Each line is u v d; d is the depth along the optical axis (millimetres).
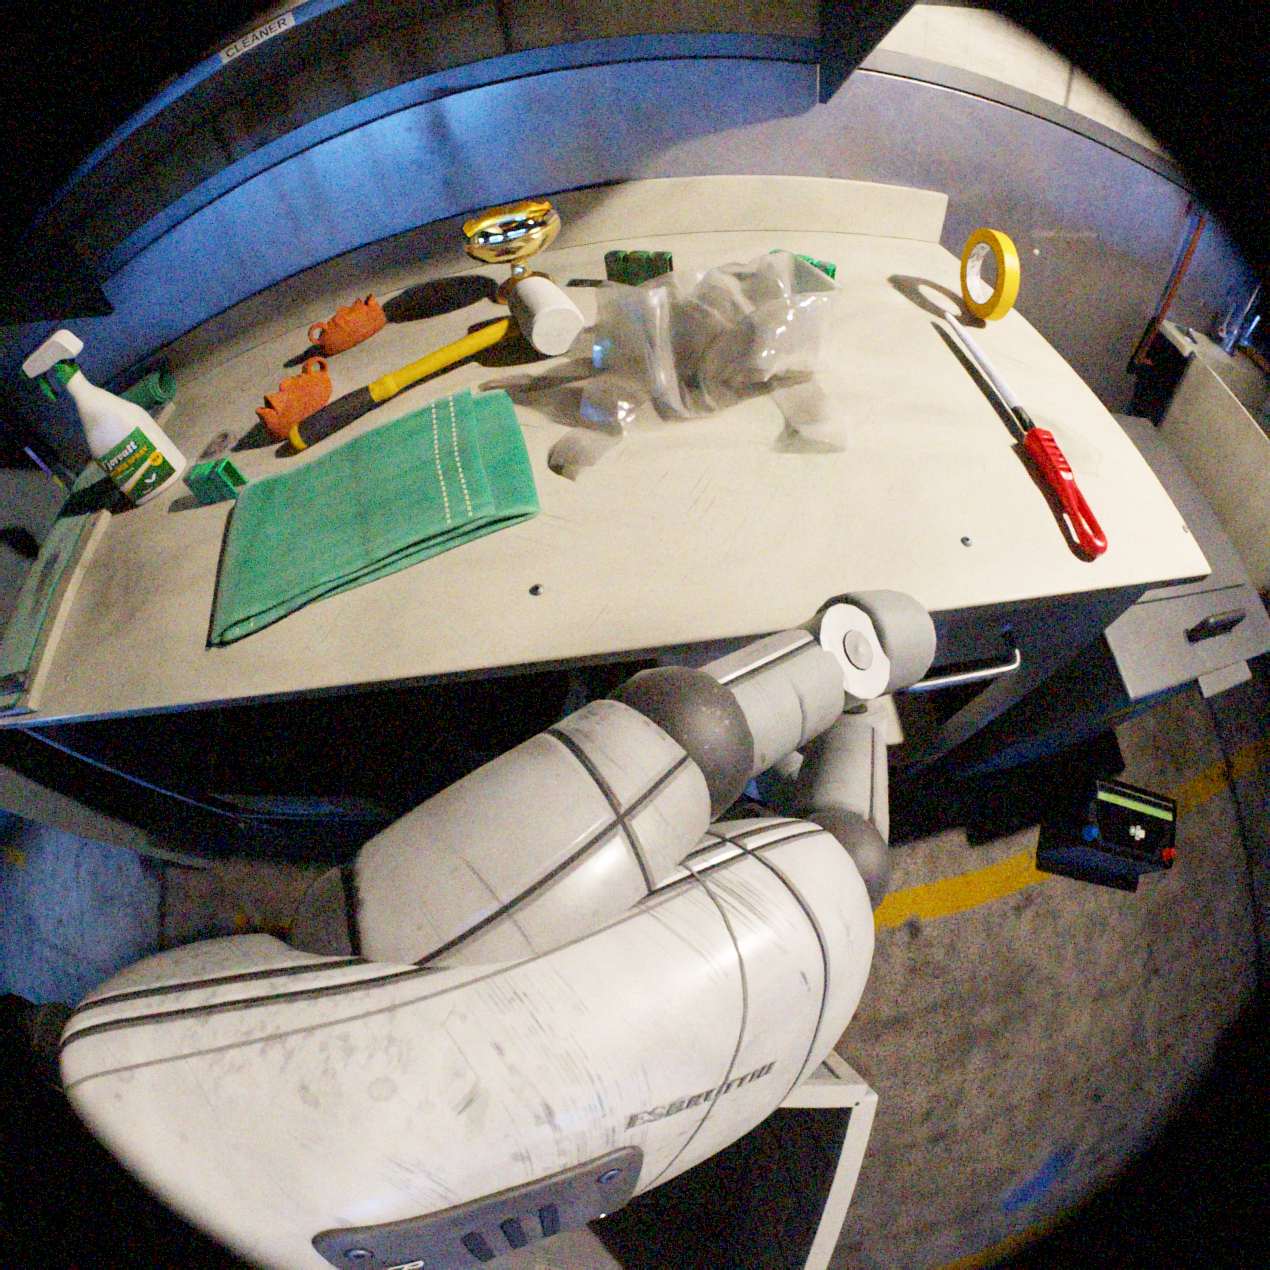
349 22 187
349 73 322
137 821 898
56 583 426
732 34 336
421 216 544
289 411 455
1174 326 566
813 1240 250
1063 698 621
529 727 1002
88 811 747
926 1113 716
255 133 349
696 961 50
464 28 306
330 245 546
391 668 324
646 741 69
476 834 55
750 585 323
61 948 982
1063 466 321
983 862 970
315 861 1140
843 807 81
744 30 330
